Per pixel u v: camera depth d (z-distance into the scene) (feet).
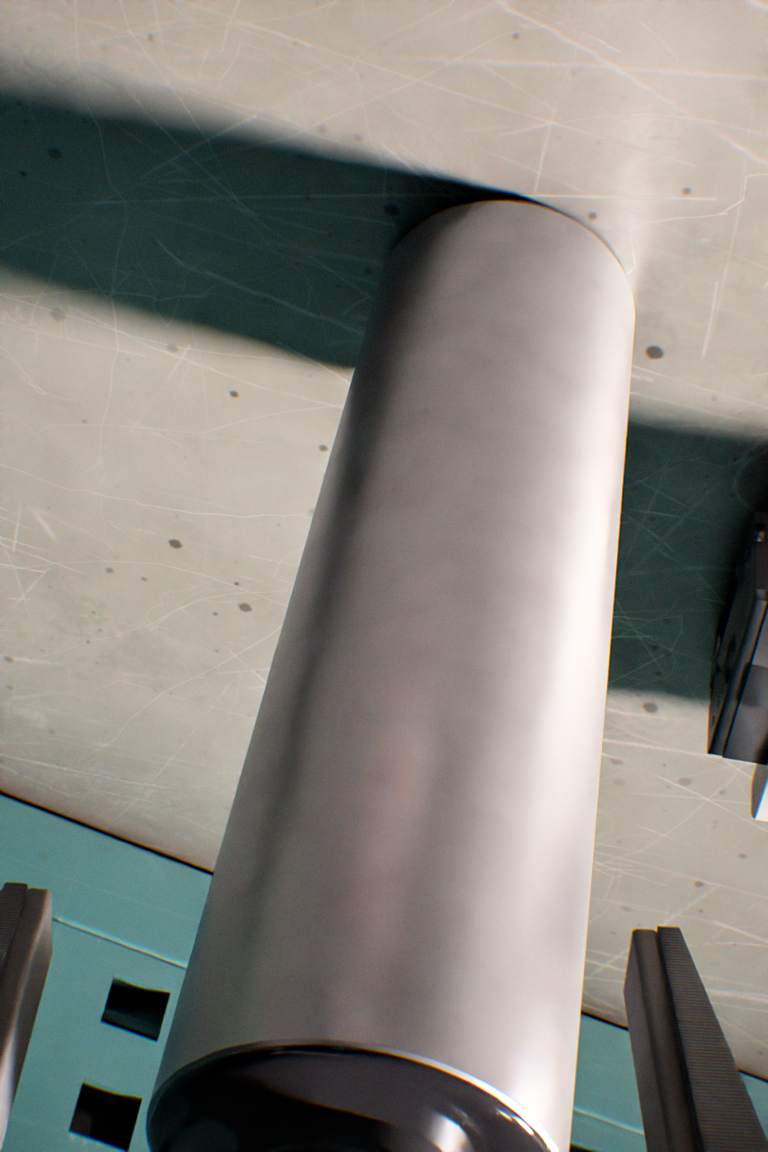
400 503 0.687
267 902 0.568
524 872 0.583
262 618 1.012
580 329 0.778
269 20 0.790
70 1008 1.055
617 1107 1.151
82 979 1.070
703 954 1.141
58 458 0.960
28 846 1.111
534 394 0.734
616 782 1.055
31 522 0.991
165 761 1.096
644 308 0.855
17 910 0.512
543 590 0.666
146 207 0.857
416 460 0.703
